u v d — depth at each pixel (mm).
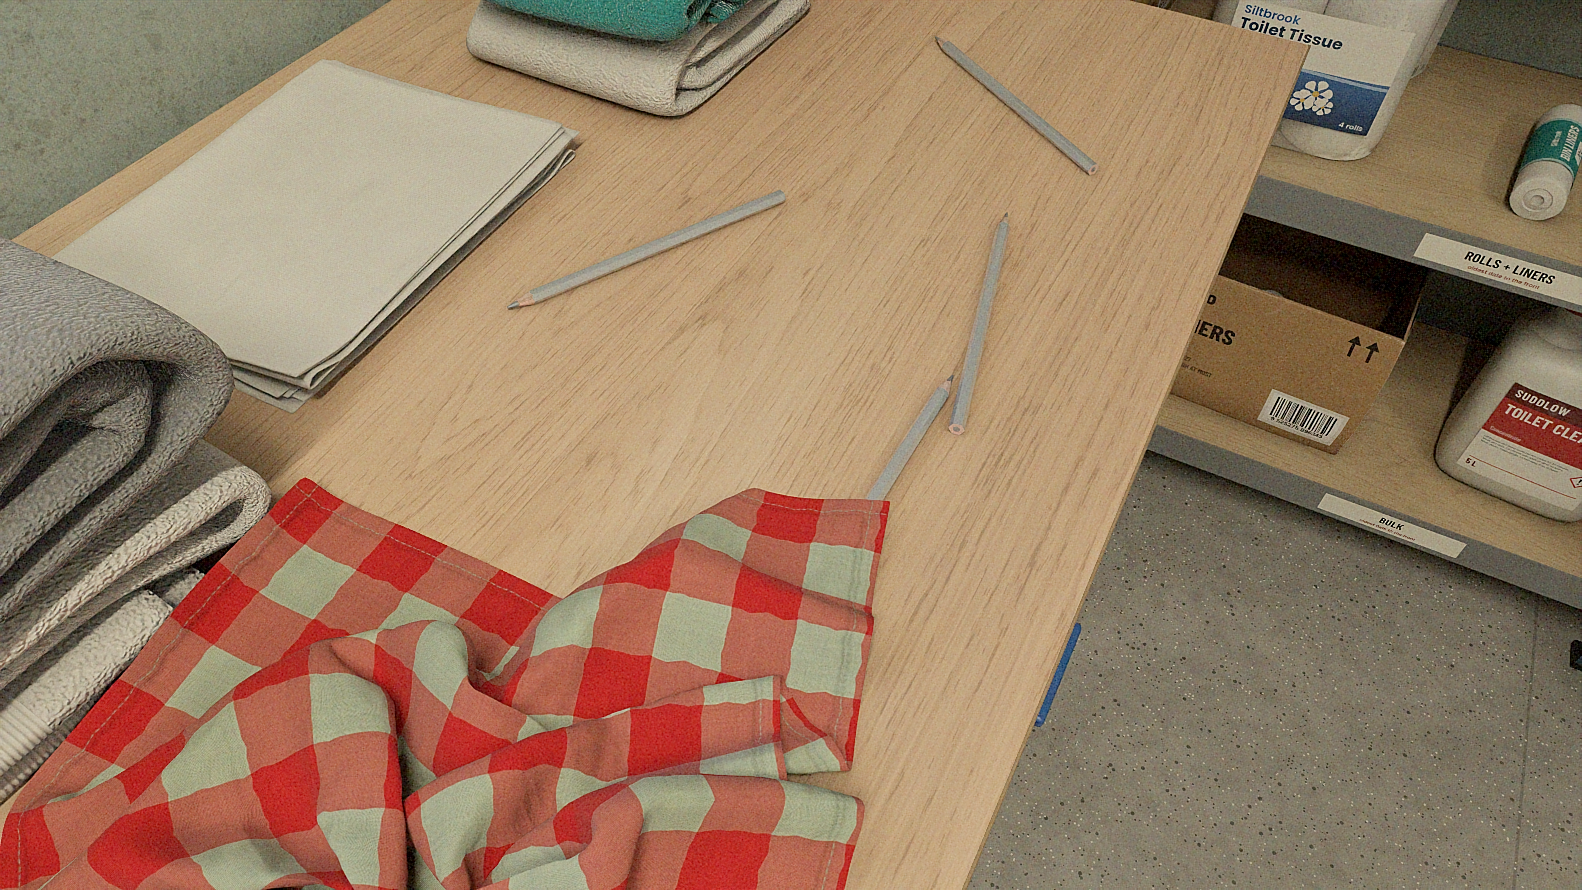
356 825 370
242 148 643
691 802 362
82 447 391
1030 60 760
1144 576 1507
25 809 398
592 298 591
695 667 435
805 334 575
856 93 728
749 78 738
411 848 391
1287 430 1465
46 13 608
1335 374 1373
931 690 441
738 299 592
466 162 643
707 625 444
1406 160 1211
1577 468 1322
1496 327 1608
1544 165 1130
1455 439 1403
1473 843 1271
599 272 597
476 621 456
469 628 454
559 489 504
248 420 529
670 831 366
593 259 612
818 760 407
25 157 626
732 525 481
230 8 709
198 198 615
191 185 619
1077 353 569
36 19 604
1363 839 1272
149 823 369
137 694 427
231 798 387
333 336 542
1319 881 1239
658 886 373
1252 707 1380
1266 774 1322
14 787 404
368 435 524
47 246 611
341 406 536
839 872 384
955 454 523
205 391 424
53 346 368
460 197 621
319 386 541
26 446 368
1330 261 1556
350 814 373
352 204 615
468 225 604
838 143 690
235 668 440
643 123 700
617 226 631
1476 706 1386
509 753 382
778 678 426
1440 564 1529
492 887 346
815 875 383
